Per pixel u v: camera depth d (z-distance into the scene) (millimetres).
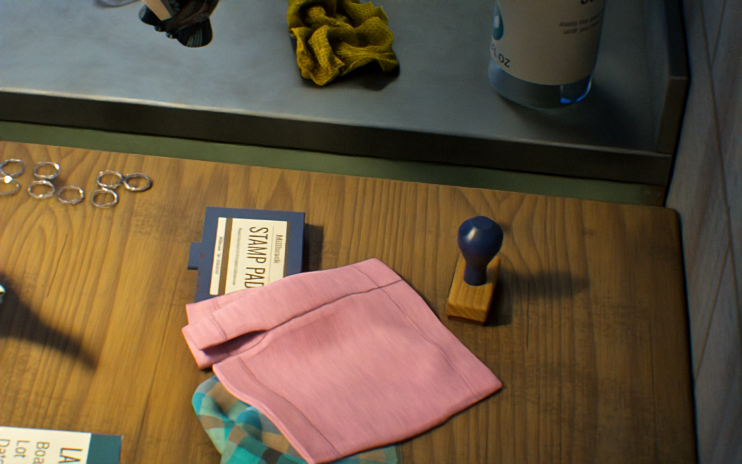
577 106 1597
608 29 1699
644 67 1652
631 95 1615
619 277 1417
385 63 1604
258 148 1589
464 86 1611
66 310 1351
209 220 1416
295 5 1636
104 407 1274
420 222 1457
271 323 1311
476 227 1338
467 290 1364
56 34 1641
